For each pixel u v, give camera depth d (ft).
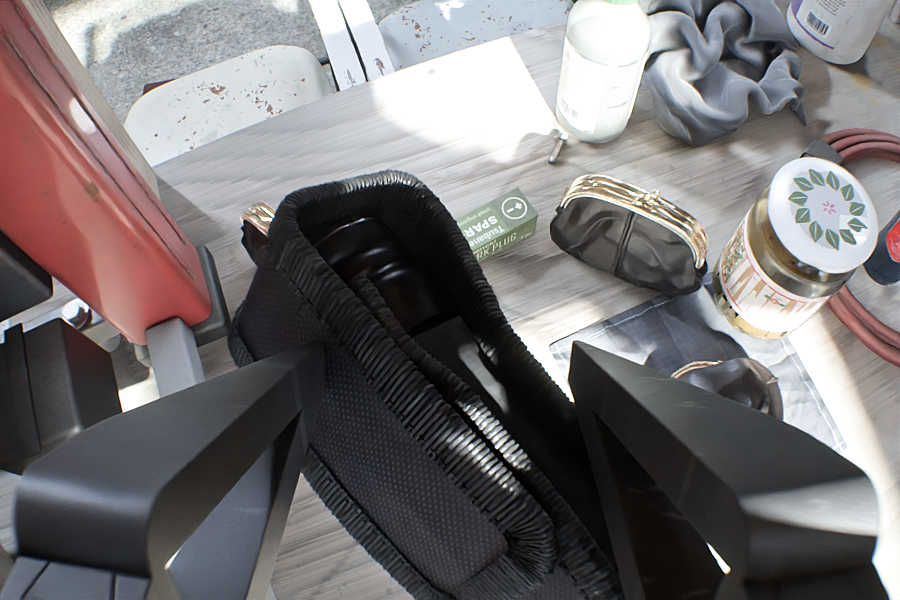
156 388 1.491
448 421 0.420
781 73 1.642
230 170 1.699
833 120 1.698
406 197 0.572
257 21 6.278
